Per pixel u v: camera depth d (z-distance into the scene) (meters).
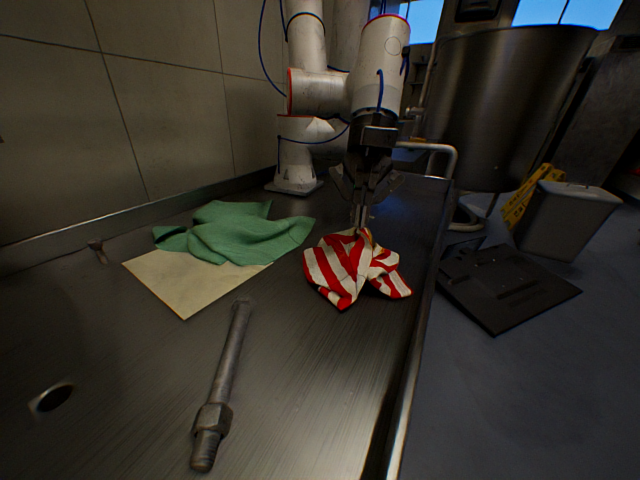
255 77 0.773
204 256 0.432
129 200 0.557
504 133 1.798
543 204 1.873
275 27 0.788
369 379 0.261
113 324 0.313
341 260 0.393
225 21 0.637
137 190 0.565
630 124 3.242
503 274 1.622
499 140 1.825
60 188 0.451
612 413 0.965
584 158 3.581
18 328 0.304
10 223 0.410
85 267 0.414
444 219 0.518
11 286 0.368
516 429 0.900
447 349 1.190
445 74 1.940
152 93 0.537
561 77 1.633
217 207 0.643
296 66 0.444
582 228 1.807
